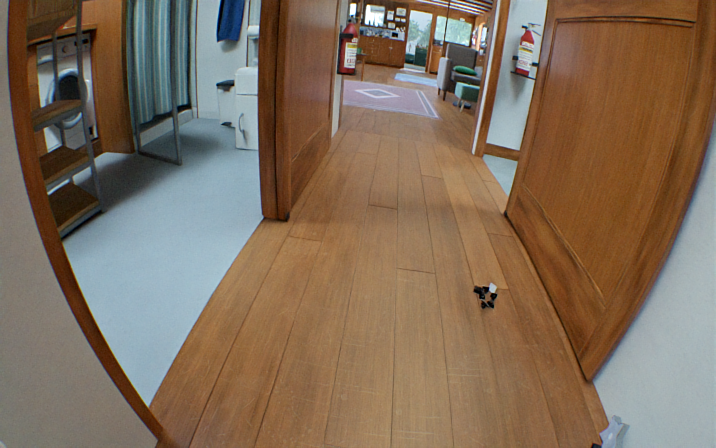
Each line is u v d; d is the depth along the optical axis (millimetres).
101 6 1044
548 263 953
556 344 752
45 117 557
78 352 236
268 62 866
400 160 1831
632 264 537
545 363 695
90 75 1217
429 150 2090
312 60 1170
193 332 638
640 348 487
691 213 384
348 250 1024
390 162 1779
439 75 4570
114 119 1394
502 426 548
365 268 958
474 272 1007
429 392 619
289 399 560
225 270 845
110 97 1326
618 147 624
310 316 763
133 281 711
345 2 1736
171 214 1036
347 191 1390
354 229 1136
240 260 896
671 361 378
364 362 670
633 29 512
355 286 883
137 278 725
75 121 1149
